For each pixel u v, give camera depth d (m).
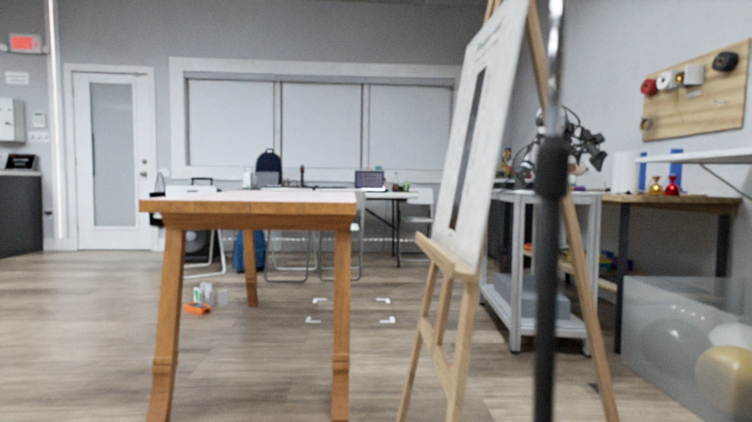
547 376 0.423
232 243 4.754
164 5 4.582
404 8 4.686
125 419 1.421
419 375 1.752
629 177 2.135
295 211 1.347
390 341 2.117
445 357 0.954
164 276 1.448
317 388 1.631
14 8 4.526
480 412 1.483
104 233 4.705
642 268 2.619
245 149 4.743
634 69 2.724
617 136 2.881
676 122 2.344
